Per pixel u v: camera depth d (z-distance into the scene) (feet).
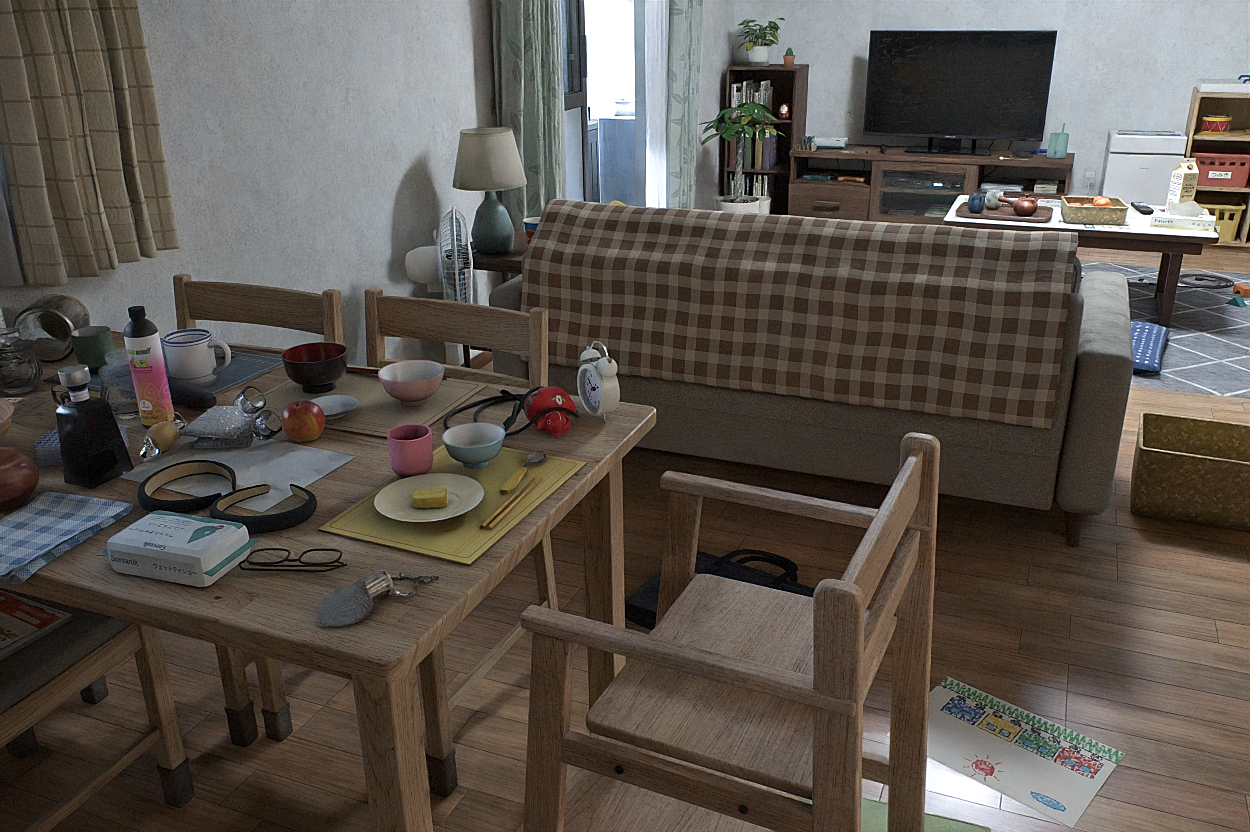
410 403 6.214
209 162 9.121
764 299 9.275
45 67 7.078
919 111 20.221
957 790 6.611
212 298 7.793
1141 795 6.555
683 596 5.399
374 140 11.207
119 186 7.769
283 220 10.073
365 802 6.585
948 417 9.186
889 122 20.500
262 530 4.816
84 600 4.470
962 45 19.532
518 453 5.585
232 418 5.788
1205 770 6.753
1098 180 20.274
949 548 9.384
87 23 7.327
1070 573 8.969
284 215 10.077
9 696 5.318
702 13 18.503
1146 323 14.498
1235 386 12.874
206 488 5.272
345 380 6.646
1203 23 18.751
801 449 9.869
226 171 9.316
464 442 5.538
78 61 7.419
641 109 19.175
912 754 5.461
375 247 11.473
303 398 6.368
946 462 9.375
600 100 23.499
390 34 11.222
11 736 5.381
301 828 6.393
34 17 6.954
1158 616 8.359
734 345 9.484
